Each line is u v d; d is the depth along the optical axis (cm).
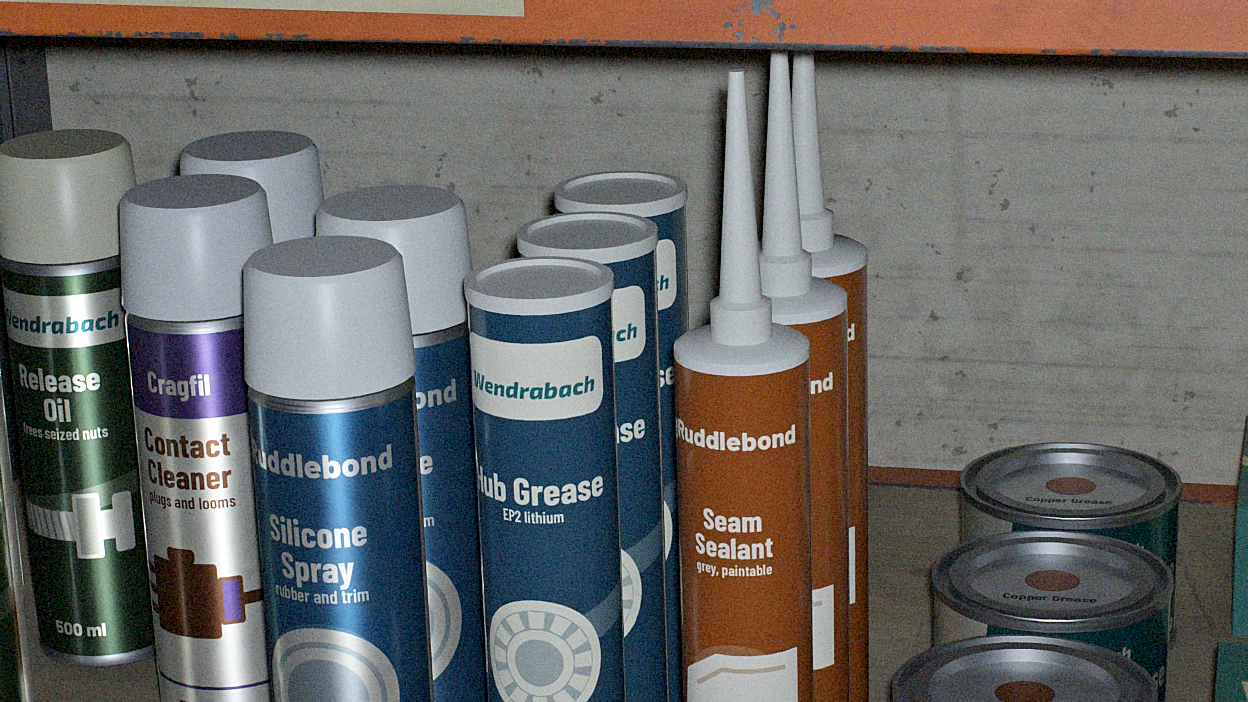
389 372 102.6
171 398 112.9
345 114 149.0
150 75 151.0
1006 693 104.5
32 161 119.4
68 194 119.6
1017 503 121.8
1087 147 140.0
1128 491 124.1
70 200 119.7
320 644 105.0
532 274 102.7
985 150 141.3
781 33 90.4
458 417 111.2
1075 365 143.8
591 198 112.8
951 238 143.2
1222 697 104.7
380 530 104.1
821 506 106.3
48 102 152.6
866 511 114.2
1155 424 143.8
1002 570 115.9
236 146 120.4
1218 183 139.0
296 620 105.1
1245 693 105.0
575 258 103.8
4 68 152.7
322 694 105.7
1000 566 116.3
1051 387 144.5
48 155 119.9
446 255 109.1
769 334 99.8
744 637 101.3
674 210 112.3
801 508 100.9
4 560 110.6
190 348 112.0
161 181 114.9
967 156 141.7
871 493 144.2
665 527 115.9
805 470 100.7
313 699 105.9
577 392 100.5
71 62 151.9
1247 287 140.4
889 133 142.2
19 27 96.7
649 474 109.0
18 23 96.7
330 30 94.0
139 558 125.7
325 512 103.2
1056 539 117.7
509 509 102.0
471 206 149.0
